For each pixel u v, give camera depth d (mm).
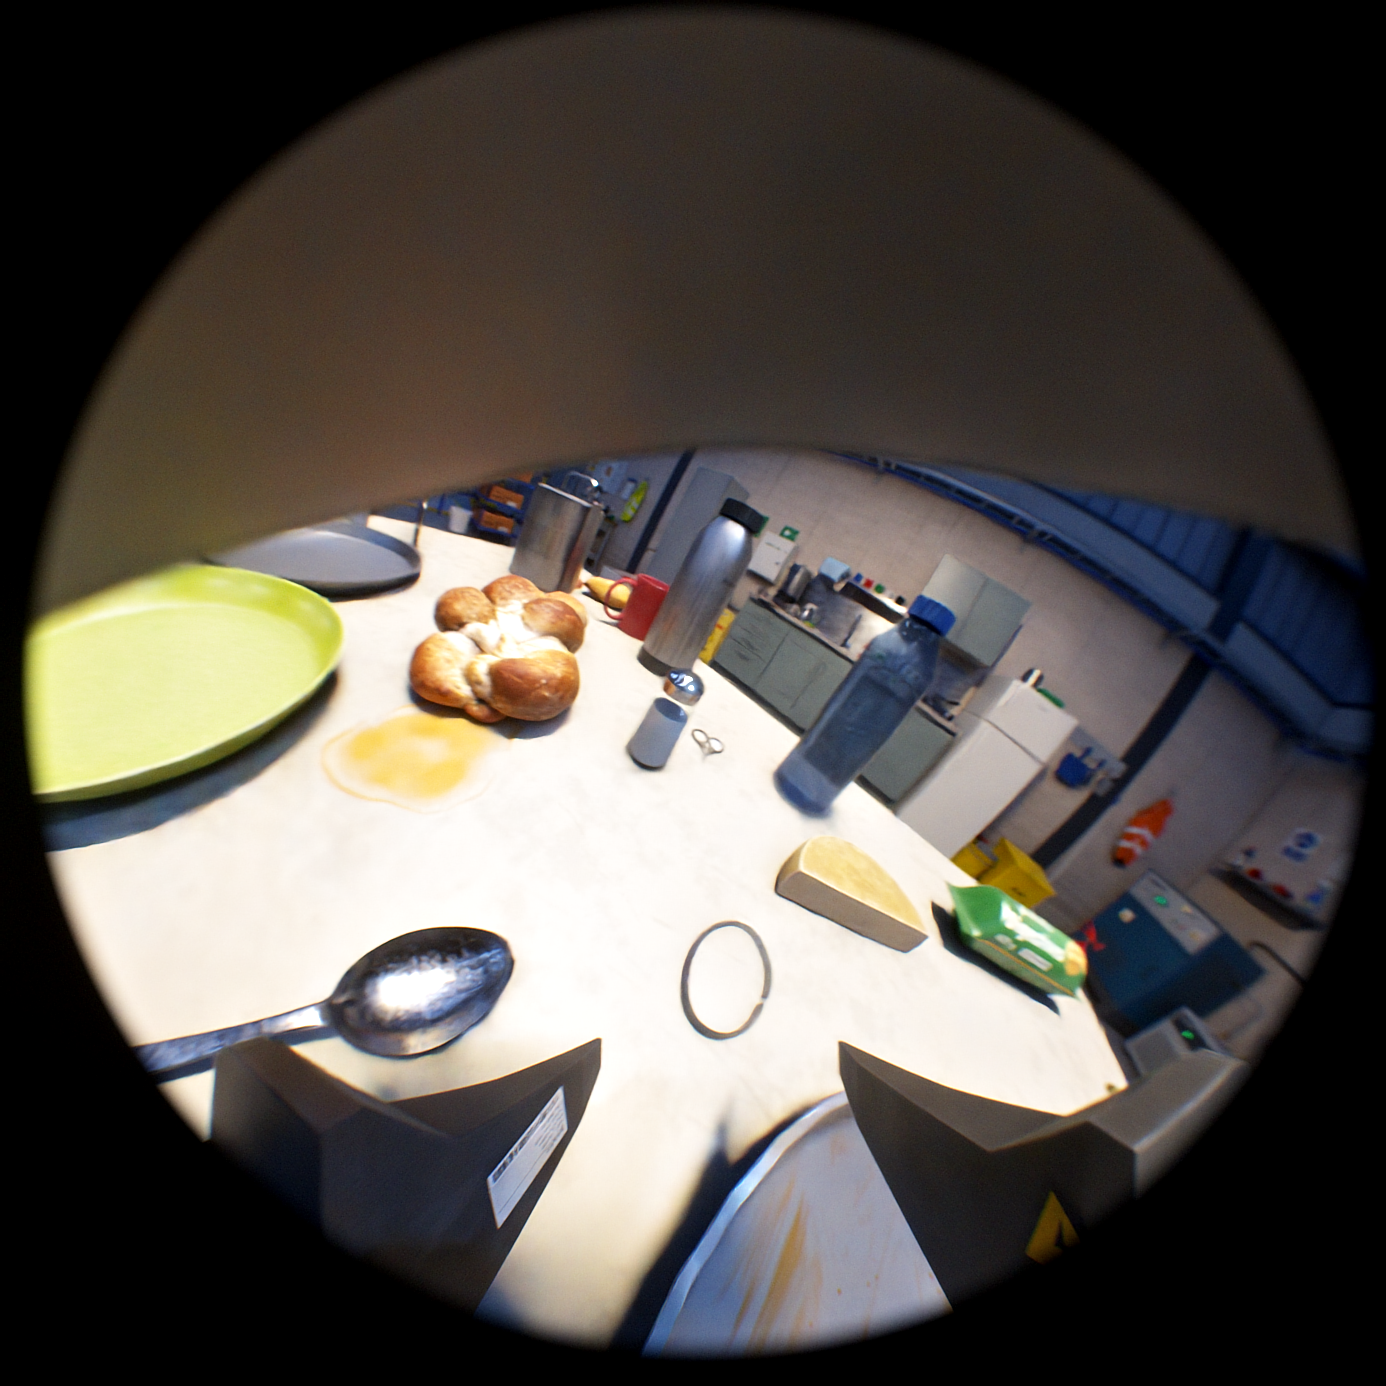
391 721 139
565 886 126
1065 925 1529
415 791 119
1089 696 1584
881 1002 129
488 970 76
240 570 101
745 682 2754
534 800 159
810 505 2854
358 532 266
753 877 188
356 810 93
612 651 401
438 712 166
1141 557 1256
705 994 108
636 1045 79
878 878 202
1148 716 1287
